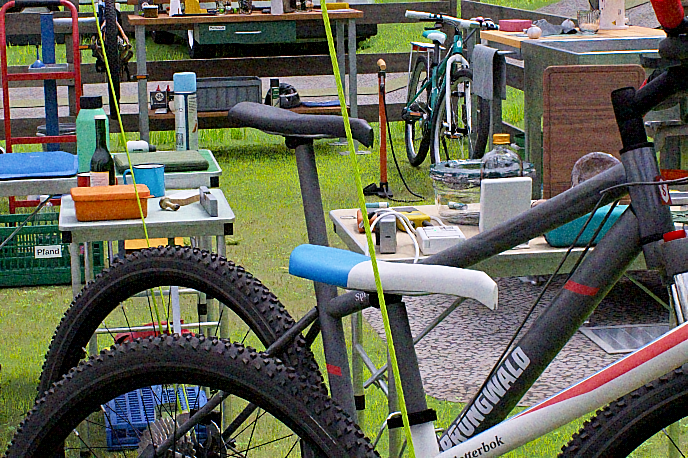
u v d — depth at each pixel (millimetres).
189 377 2255
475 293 2025
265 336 2750
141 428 4320
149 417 4279
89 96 4410
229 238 7011
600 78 3351
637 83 3347
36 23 9956
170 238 4241
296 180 8749
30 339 5424
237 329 5445
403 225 2975
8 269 6481
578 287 2353
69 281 6250
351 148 1248
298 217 7615
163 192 4464
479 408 2465
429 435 2074
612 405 2263
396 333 2085
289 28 9570
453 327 5440
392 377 2995
